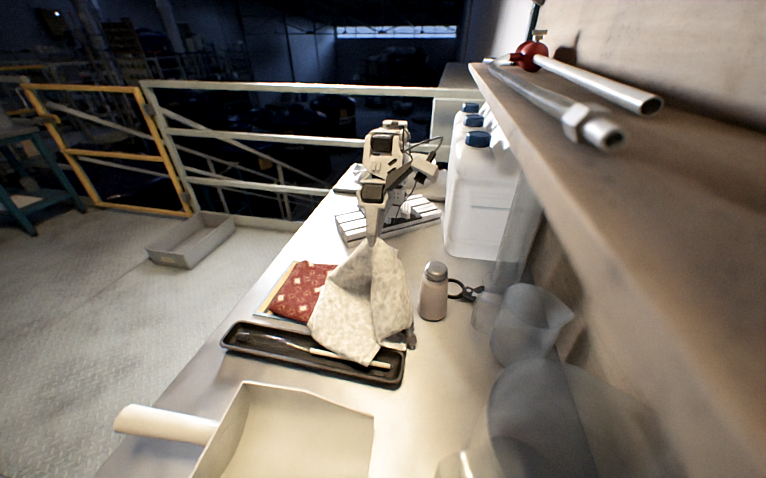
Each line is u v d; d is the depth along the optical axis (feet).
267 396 1.205
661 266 0.263
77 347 4.568
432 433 1.215
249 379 1.409
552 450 1.165
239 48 52.330
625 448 0.970
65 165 7.715
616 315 0.260
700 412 0.174
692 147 0.563
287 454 1.142
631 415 0.960
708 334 0.202
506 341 1.590
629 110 0.872
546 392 1.358
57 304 5.317
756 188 0.405
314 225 2.596
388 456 1.147
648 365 0.217
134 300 5.402
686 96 0.885
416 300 1.842
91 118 7.771
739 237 0.303
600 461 1.088
